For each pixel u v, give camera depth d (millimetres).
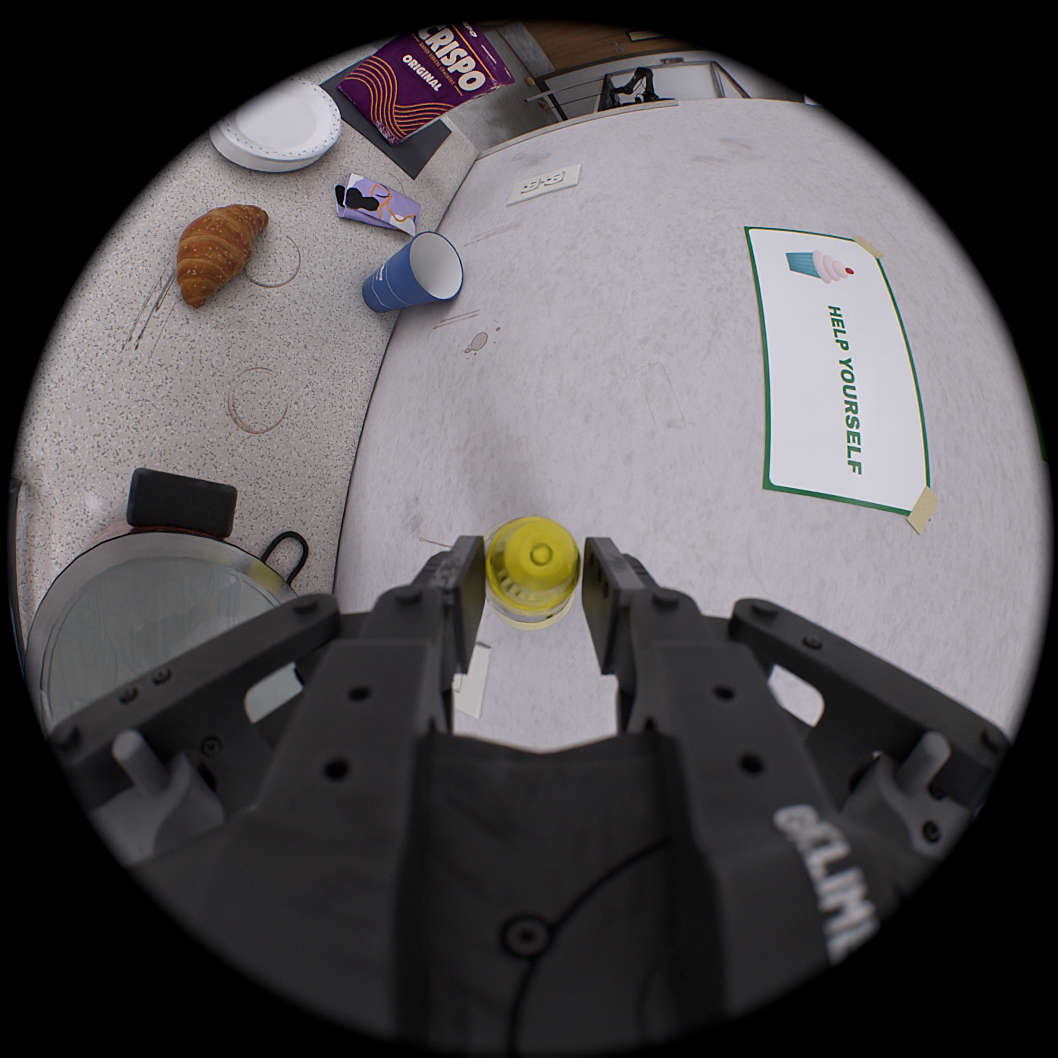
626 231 265
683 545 226
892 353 146
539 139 359
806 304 182
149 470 123
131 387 154
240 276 214
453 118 1062
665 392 240
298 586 363
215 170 116
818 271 173
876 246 136
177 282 151
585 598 98
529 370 302
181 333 183
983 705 84
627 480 249
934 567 131
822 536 179
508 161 383
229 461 268
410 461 364
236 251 175
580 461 269
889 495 153
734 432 214
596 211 285
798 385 189
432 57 125
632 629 56
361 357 385
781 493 195
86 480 131
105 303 96
